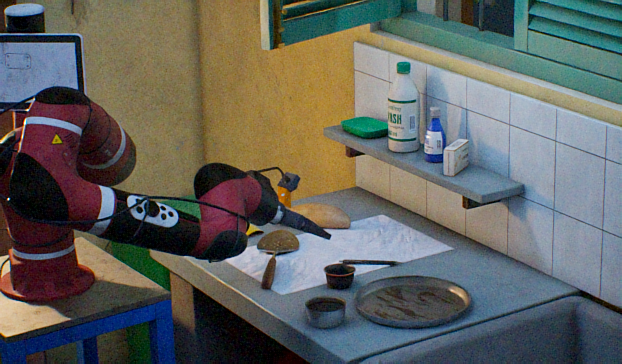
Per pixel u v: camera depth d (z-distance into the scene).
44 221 2.609
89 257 3.389
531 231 3.198
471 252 3.314
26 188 2.577
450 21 3.497
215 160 4.447
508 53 3.225
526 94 3.151
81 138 2.762
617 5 2.939
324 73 3.829
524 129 3.154
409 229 3.460
